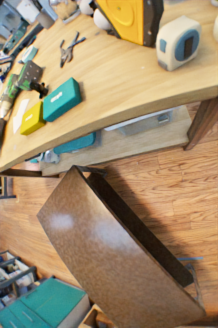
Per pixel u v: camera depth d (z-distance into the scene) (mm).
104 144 910
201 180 805
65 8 299
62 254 732
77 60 275
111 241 599
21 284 1210
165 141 729
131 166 1059
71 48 294
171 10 174
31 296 857
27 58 421
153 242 751
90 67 248
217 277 606
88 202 686
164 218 887
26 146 316
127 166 1074
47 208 832
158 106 195
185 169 868
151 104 188
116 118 223
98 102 222
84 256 656
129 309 483
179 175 883
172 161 919
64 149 847
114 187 1101
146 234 781
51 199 821
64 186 777
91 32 277
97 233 639
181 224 823
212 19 134
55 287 1055
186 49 126
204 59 143
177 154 907
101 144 921
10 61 592
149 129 781
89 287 612
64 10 306
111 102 209
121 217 876
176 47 122
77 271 665
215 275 617
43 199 1502
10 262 1518
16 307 674
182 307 375
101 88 224
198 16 146
